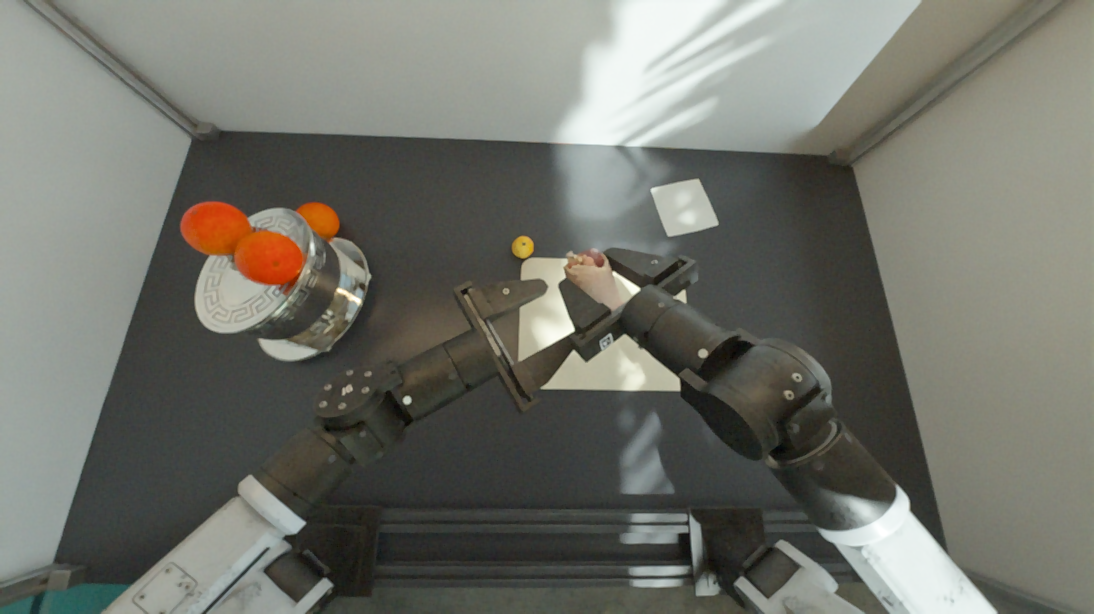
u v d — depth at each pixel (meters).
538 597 1.203
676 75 0.676
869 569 0.229
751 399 0.238
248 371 0.684
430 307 0.734
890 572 0.220
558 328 0.729
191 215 0.487
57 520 0.592
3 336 0.526
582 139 0.845
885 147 0.793
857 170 0.863
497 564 0.598
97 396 0.647
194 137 0.811
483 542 0.624
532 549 0.624
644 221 0.809
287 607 0.417
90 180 0.628
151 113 0.727
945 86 0.651
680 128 0.806
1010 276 0.576
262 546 0.260
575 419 0.686
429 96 0.731
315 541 0.525
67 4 0.559
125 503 0.615
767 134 0.819
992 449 0.592
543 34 0.605
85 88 0.616
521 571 0.588
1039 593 0.528
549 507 0.643
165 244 0.746
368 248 0.763
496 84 0.701
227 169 0.800
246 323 0.525
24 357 0.549
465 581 0.581
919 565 0.220
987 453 0.599
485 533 0.628
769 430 0.233
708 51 0.629
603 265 0.409
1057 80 0.524
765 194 0.843
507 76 0.684
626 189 0.830
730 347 0.288
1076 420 0.499
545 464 0.662
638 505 0.650
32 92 0.549
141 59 0.653
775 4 0.552
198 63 0.661
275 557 0.458
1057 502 0.514
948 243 0.666
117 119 0.667
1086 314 0.492
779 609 0.433
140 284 0.716
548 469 0.660
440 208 0.796
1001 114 0.591
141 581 0.231
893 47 0.613
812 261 0.800
